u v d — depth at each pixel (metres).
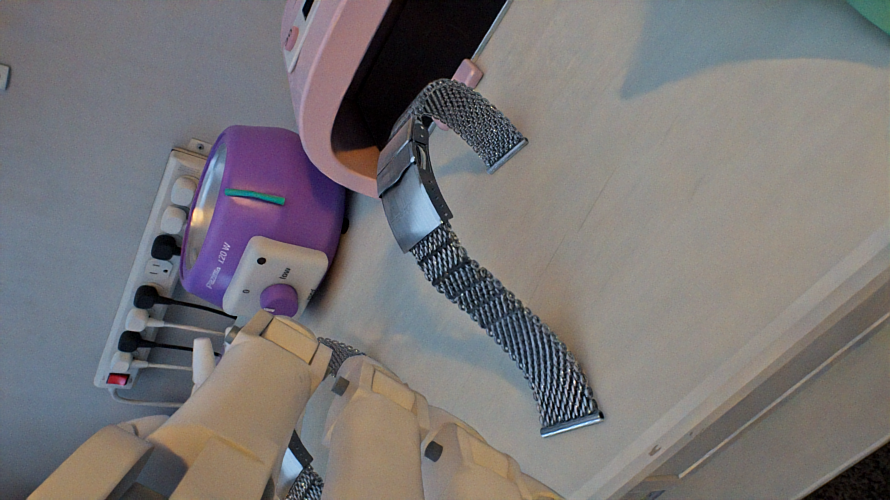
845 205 0.135
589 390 0.185
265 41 0.506
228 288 0.369
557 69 0.245
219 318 0.715
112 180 0.542
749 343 0.147
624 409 0.173
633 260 0.185
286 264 0.360
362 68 0.443
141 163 0.541
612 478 0.172
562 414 0.190
